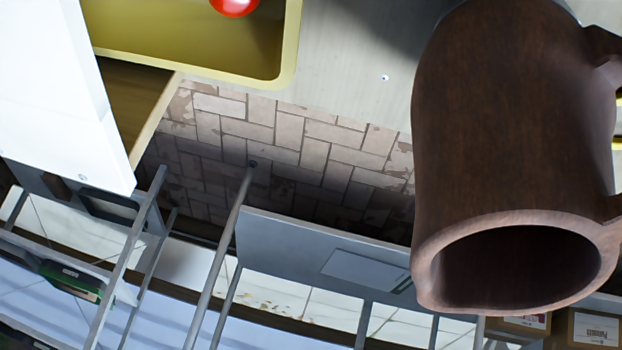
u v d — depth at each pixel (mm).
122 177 289
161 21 337
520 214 177
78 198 2426
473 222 187
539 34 213
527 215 176
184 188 2437
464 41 233
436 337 2329
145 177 2449
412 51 340
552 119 195
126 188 300
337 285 2354
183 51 327
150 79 340
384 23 325
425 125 244
